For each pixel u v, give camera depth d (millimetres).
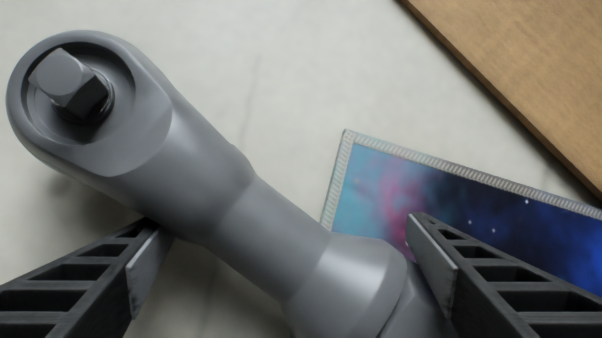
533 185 160
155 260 106
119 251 100
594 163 158
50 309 79
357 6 162
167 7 149
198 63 147
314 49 156
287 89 151
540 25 167
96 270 89
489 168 158
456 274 91
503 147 161
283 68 152
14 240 128
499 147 161
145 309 130
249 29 153
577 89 163
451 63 164
